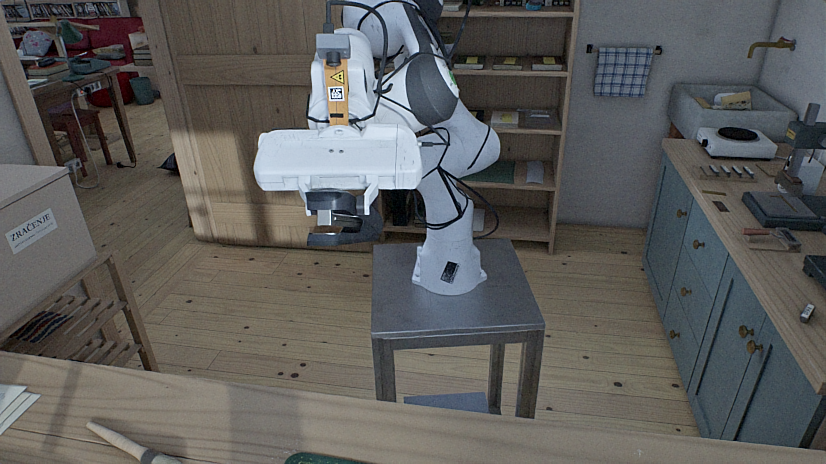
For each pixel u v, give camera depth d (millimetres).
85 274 1543
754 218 1666
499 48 2804
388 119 773
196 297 2631
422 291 1305
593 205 3138
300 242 2997
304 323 2434
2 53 1673
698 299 1819
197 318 2482
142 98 5841
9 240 1315
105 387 864
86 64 3786
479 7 2547
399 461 731
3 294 1307
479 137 1167
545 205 3182
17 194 1325
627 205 3101
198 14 2466
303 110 2620
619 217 3145
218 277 2785
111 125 5232
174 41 2544
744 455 723
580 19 2677
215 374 2155
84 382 875
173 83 2669
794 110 2290
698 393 1777
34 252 1390
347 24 919
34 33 6551
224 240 3066
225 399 837
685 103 2497
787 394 1221
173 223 3339
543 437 761
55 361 920
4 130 1720
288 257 2947
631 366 2143
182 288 2702
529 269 2788
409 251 1473
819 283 1348
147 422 799
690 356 1857
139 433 780
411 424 787
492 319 1203
